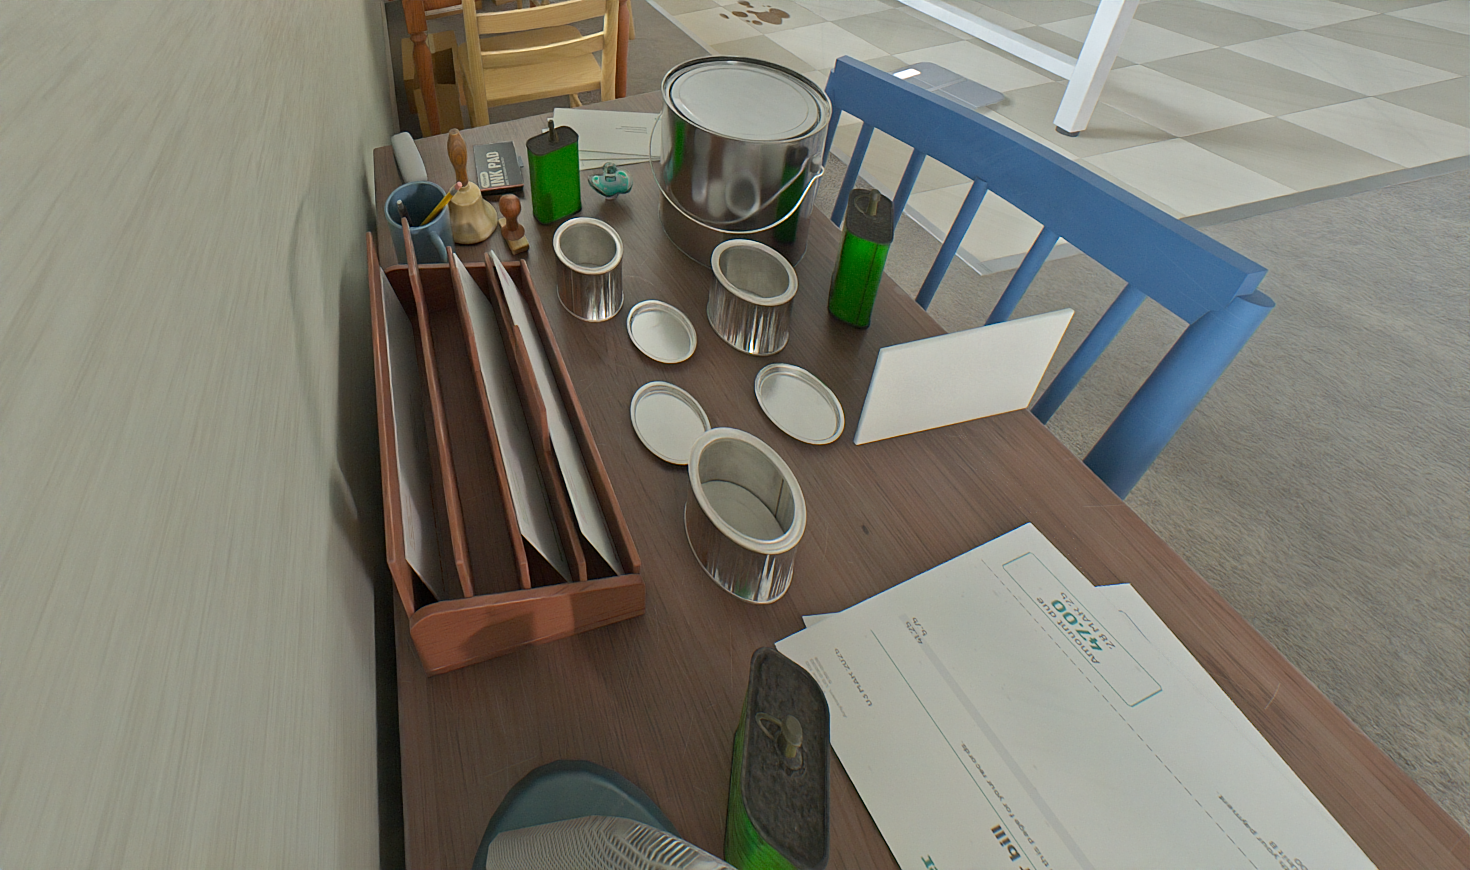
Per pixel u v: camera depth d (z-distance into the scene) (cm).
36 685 12.9
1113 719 33.9
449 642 38.3
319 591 32.9
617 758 35.6
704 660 38.7
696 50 237.6
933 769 33.3
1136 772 32.2
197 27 30.6
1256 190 140.8
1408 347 107.2
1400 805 30.2
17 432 13.7
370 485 52.1
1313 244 127.0
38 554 13.6
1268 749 32.3
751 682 29.8
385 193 85.2
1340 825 30.0
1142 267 50.4
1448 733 71.0
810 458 47.8
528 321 58.3
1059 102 178.1
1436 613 79.4
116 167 20.2
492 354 53.7
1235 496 93.0
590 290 59.7
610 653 39.7
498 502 47.7
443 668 39.8
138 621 16.8
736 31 246.1
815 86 62.0
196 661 19.3
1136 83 180.2
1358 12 193.5
